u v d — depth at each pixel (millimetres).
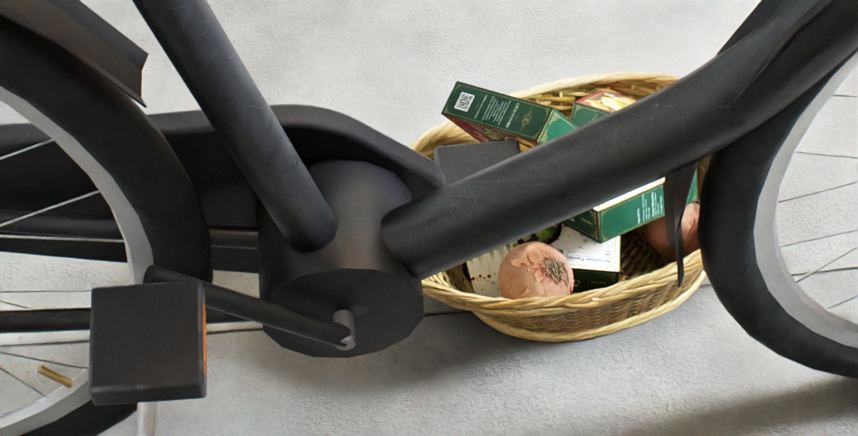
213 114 986
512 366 1447
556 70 1789
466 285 1518
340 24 1866
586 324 1454
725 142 1053
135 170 1013
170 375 974
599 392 1418
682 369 1436
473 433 1385
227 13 1888
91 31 960
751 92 1018
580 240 1505
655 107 1060
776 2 1011
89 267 1557
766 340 1276
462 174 1350
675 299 1489
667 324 1482
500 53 1816
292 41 1842
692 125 1042
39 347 1472
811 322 1290
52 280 1543
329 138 1147
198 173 1162
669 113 1049
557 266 1418
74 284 1538
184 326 1001
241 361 1458
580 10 1877
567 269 1430
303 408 1412
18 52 927
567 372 1439
